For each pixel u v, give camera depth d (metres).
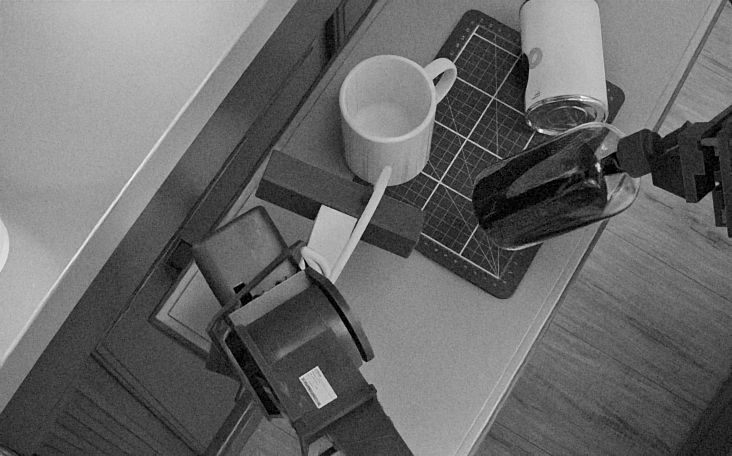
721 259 1.783
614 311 1.752
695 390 1.704
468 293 0.939
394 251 0.803
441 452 0.891
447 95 1.002
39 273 0.696
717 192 0.684
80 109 0.738
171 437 1.389
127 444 1.138
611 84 1.007
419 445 0.893
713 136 0.678
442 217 0.960
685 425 1.684
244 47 0.777
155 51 0.754
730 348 1.728
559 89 0.922
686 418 1.688
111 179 0.720
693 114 1.878
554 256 0.951
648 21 1.036
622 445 1.674
